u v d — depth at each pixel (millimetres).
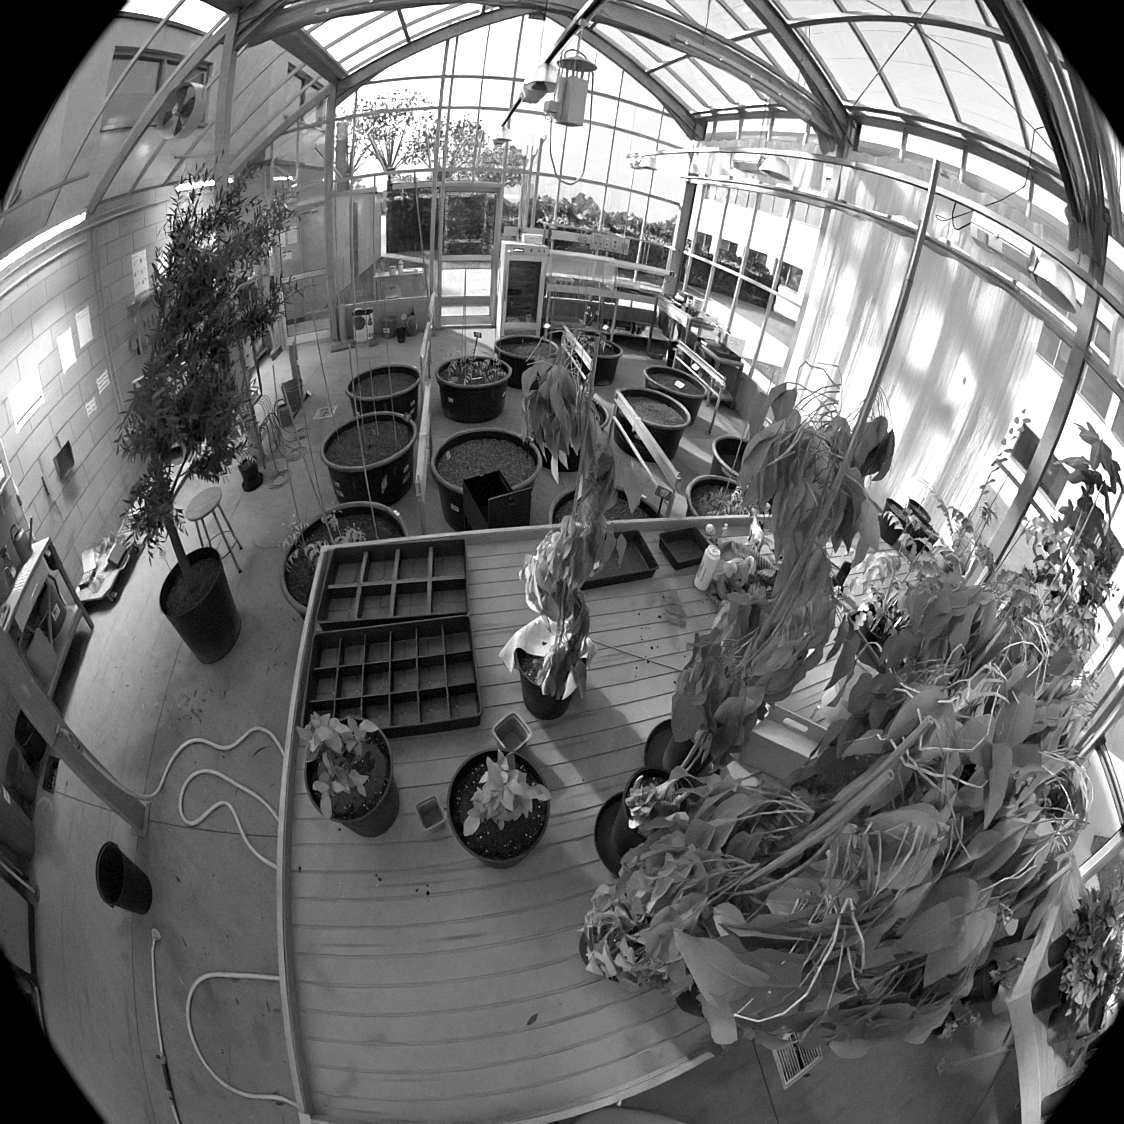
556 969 751
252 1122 423
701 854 271
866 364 3015
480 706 1107
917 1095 595
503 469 2844
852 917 143
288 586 1874
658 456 2761
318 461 3187
